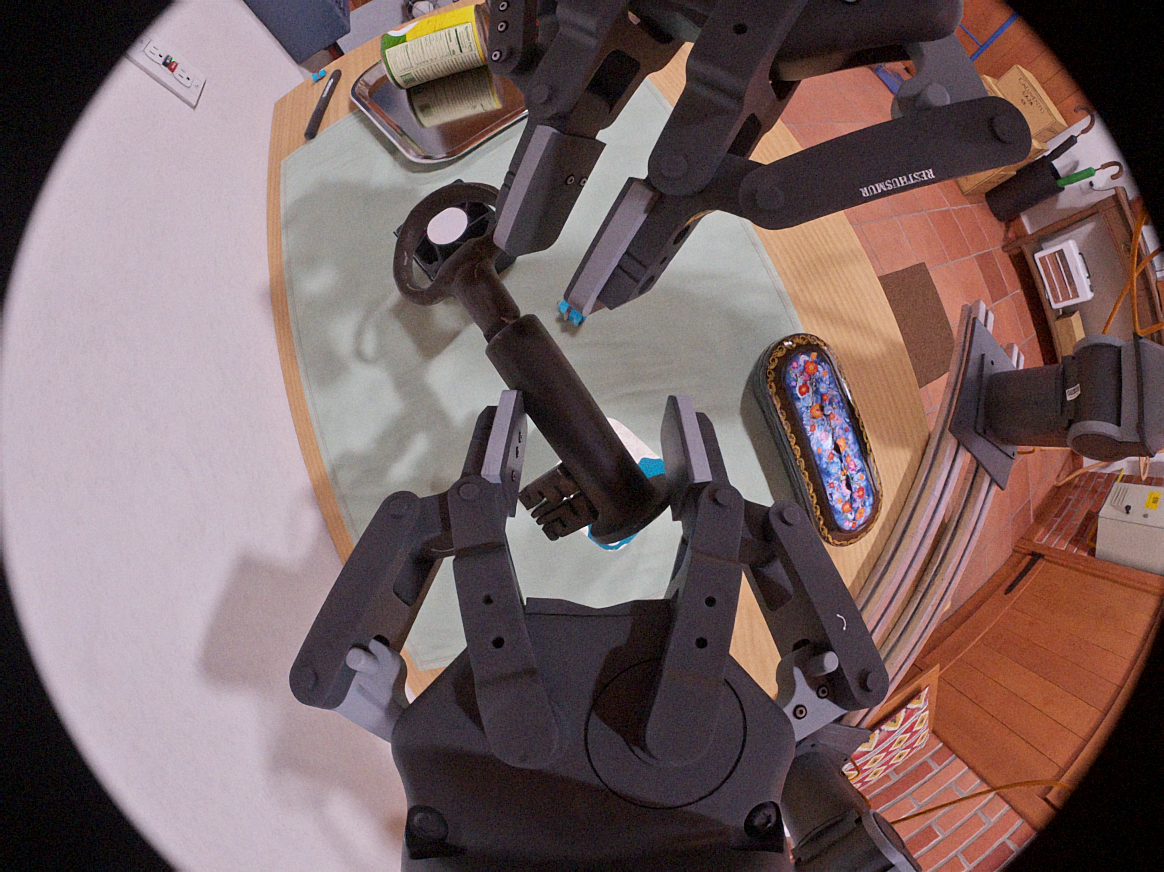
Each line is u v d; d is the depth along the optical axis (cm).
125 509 9.8
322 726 17.1
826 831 14.2
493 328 12.1
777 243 26.4
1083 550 62.0
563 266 26.8
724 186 6.0
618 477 12.3
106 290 9.2
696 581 7.2
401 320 27.2
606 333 26.8
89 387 8.2
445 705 5.7
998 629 76.7
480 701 5.2
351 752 17.8
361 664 5.9
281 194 27.5
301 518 25.5
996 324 101.4
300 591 22.1
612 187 26.6
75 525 6.1
